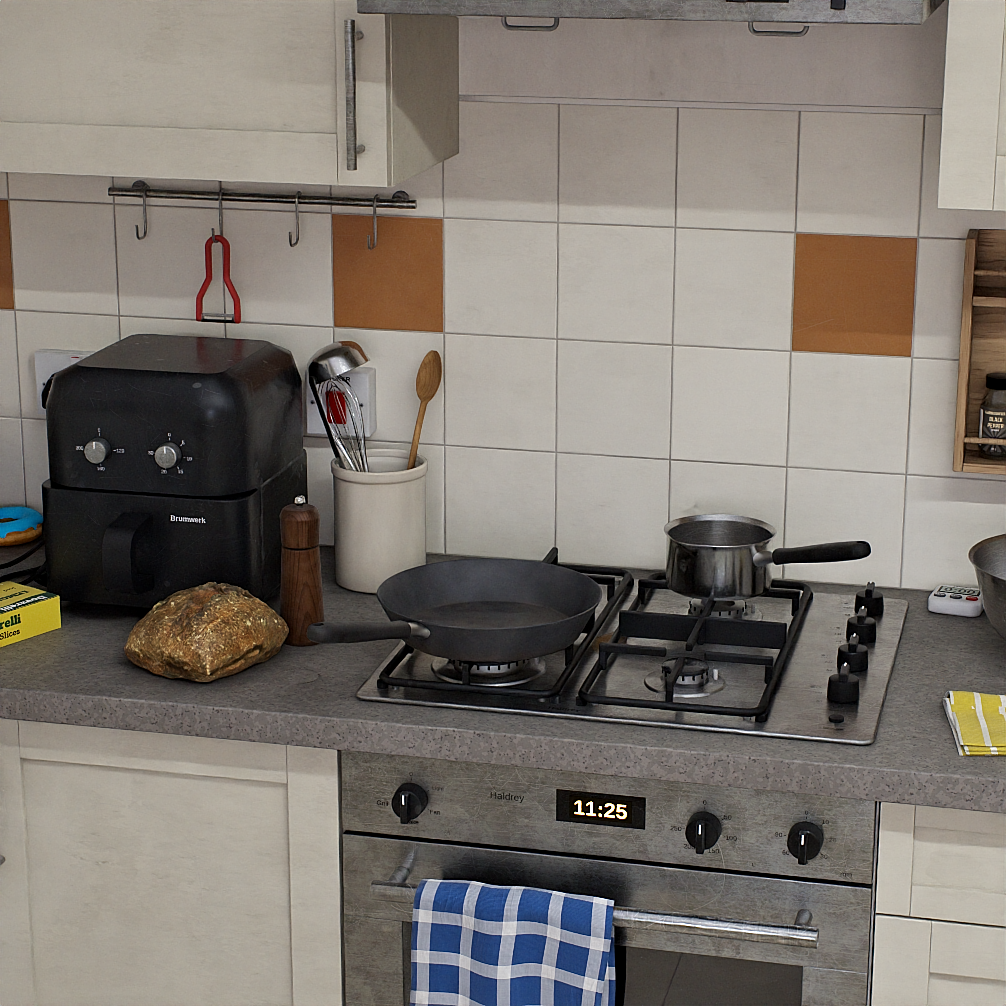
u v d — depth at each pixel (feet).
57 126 9.181
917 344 9.678
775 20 7.912
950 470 9.786
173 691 8.758
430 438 10.289
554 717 8.503
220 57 8.977
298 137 8.962
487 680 8.790
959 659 9.123
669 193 9.753
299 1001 8.984
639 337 9.947
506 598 9.257
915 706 8.632
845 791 8.114
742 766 8.178
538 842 8.561
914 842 8.255
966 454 9.645
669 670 8.729
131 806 8.959
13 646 9.235
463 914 8.469
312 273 10.214
